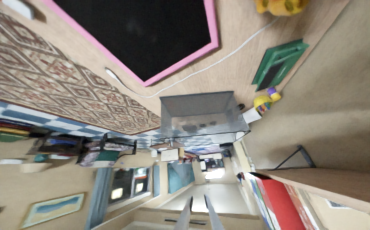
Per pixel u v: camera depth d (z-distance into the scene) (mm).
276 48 226
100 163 2073
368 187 125
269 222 330
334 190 125
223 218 2001
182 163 6392
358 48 185
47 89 836
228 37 203
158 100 371
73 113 1186
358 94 201
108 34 174
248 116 477
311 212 192
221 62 252
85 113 1208
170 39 188
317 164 337
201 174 7422
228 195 4129
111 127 1642
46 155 1543
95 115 1268
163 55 214
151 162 3884
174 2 147
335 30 207
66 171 1795
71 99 968
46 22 161
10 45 547
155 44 194
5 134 1138
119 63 222
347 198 107
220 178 6852
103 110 1183
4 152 1332
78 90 875
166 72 253
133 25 166
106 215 2157
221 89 345
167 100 349
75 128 1564
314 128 312
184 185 5426
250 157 1166
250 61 257
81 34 172
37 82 768
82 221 1813
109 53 201
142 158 3517
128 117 1388
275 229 285
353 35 186
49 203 1542
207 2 149
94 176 2145
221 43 212
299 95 330
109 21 159
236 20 180
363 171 217
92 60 221
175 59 224
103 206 2029
